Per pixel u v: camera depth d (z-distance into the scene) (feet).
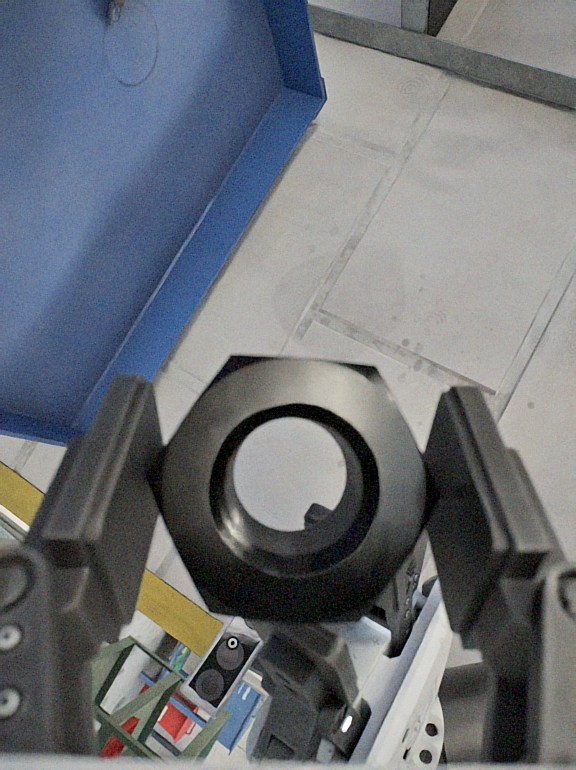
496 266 1.694
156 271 1.702
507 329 1.639
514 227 1.714
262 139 1.809
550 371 1.583
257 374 0.321
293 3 1.475
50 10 1.012
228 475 0.346
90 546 0.246
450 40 1.936
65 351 1.504
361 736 0.594
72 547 0.239
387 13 2.024
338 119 1.952
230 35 1.485
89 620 0.253
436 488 0.327
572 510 1.478
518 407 1.576
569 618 0.220
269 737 0.538
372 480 0.324
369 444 0.321
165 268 1.737
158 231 1.617
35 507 1.812
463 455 0.294
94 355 1.626
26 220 1.190
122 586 0.284
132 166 1.396
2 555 0.235
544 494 1.504
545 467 1.520
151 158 1.444
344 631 0.671
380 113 1.921
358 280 1.781
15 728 0.181
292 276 1.835
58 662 0.213
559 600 0.235
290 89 1.836
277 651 0.457
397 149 1.874
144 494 0.325
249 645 0.945
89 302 1.497
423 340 1.685
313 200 1.893
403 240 1.782
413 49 1.889
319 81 1.724
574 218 1.680
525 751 0.242
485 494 0.267
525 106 1.810
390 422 0.322
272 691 0.539
